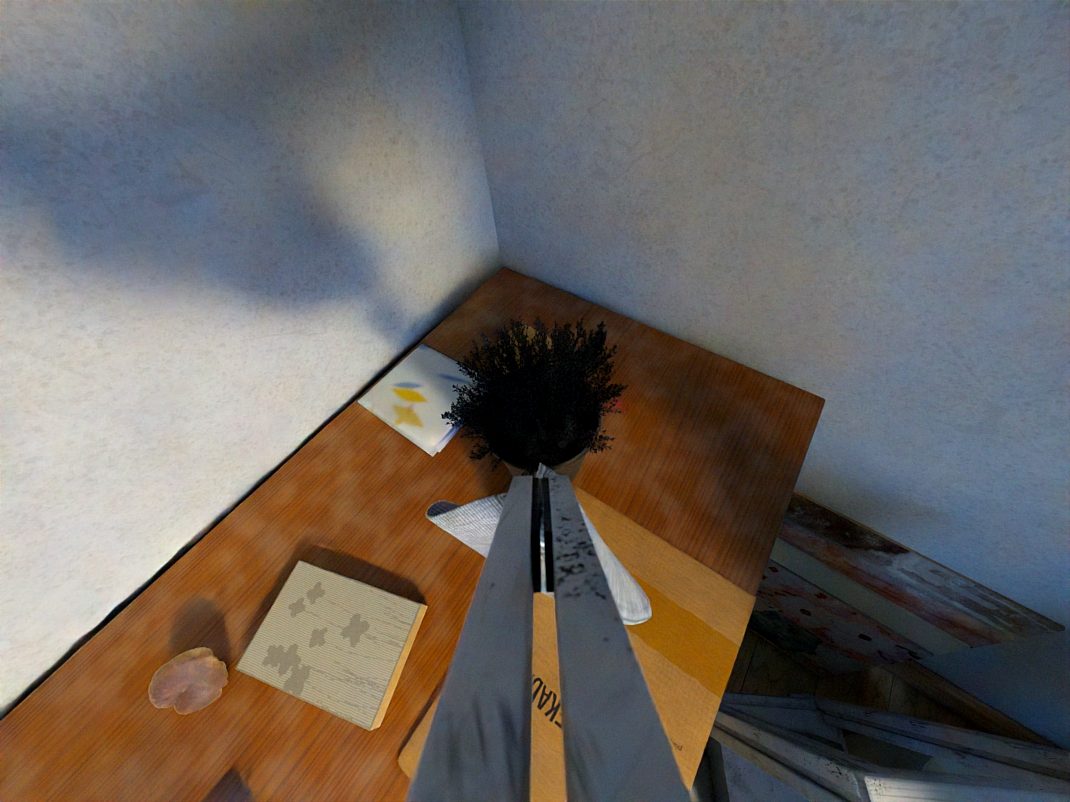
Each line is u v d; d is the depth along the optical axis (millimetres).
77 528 361
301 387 490
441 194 533
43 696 369
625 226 507
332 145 391
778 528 406
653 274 535
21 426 300
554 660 352
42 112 244
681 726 319
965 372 393
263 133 340
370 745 331
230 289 375
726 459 453
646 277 546
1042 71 244
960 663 776
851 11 272
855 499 618
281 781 322
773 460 448
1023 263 311
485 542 151
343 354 520
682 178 421
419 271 564
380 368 589
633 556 397
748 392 503
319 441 509
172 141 297
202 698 344
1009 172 282
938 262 343
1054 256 299
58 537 352
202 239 339
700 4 314
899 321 395
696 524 414
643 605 174
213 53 293
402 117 437
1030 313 331
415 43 412
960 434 442
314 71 350
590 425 386
